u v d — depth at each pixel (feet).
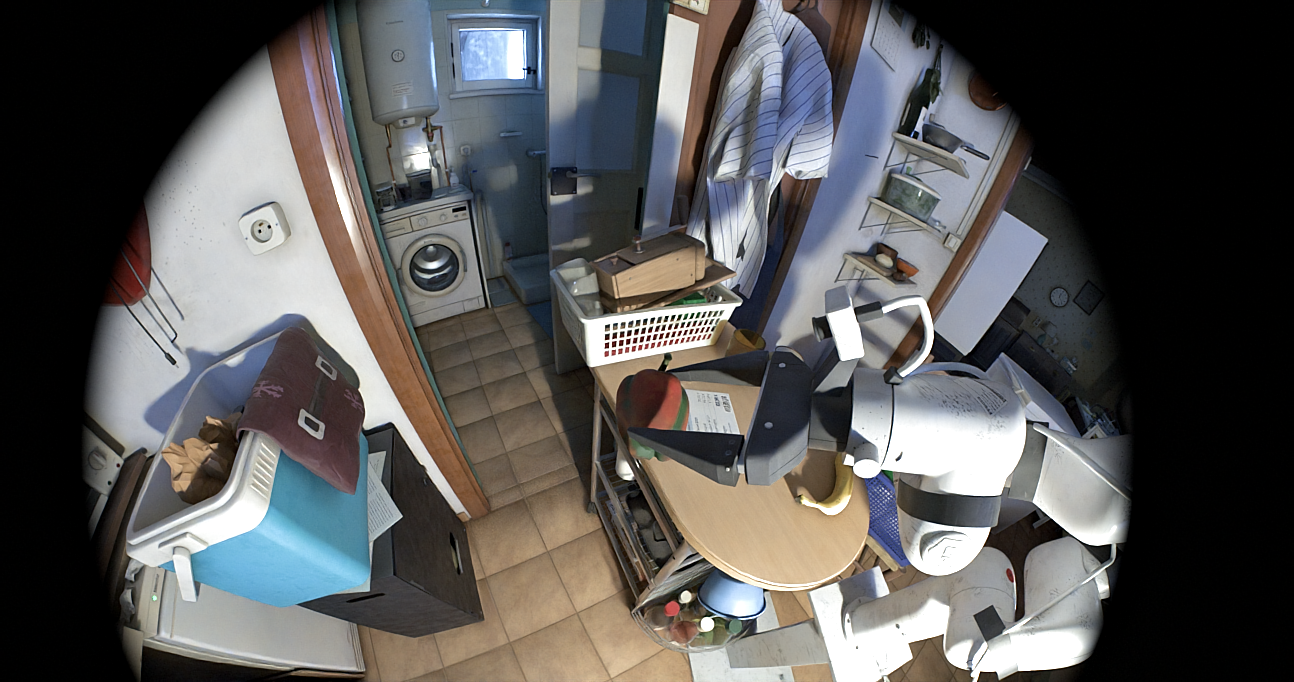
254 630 1.438
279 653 1.578
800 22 0.987
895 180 2.521
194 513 0.622
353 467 1.416
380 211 4.639
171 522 0.572
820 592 1.682
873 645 1.337
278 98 0.562
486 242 7.506
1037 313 6.258
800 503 1.586
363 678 2.615
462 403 5.318
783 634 2.173
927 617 1.010
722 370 0.969
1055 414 2.477
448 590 2.455
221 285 0.980
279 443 0.977
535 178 6.838
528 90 4.910
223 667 1.188
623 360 2.236
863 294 4.496
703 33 1.140
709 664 3.074
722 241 2.286
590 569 3.765
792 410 0.697
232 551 0.805
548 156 2.993
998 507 0.419
